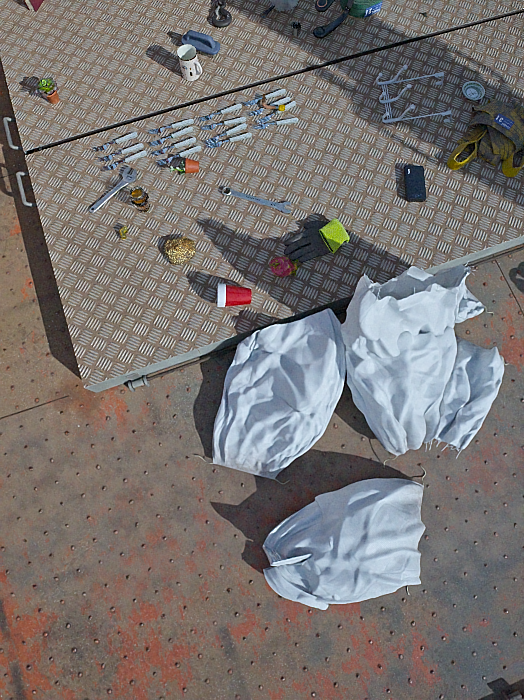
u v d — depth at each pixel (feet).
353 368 4.759
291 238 5.296
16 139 6.198
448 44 6.125
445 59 6.057
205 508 5.002
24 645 4.644
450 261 5.329
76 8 6.255
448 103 5.872
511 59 6.070
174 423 5.234
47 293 5.627
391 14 6.253
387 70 6.001
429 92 5.915
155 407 5.279
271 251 5.320
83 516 4.972
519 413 5.285
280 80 5.946
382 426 4.774
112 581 4.810
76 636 4.672
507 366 5.426
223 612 4.739
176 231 5.379
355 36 6.146
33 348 5.450
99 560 4.861
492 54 6.088
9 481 5.060
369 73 5.986
